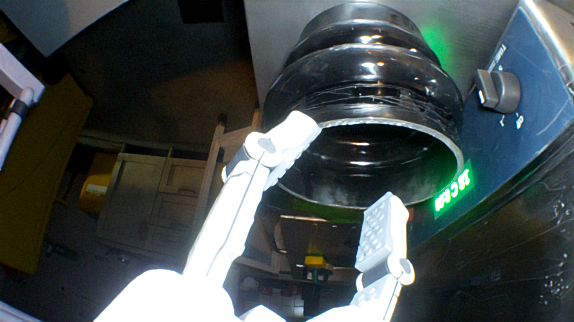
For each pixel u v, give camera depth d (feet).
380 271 0.295
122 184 7.196
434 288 0.864
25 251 3.834
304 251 3.243
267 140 0.291
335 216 1.630
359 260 0.330
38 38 1.282
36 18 1.137
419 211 1.113
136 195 7.060
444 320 0.737
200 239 0.193
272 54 0.820
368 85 0.480
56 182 4.904
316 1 0.651
